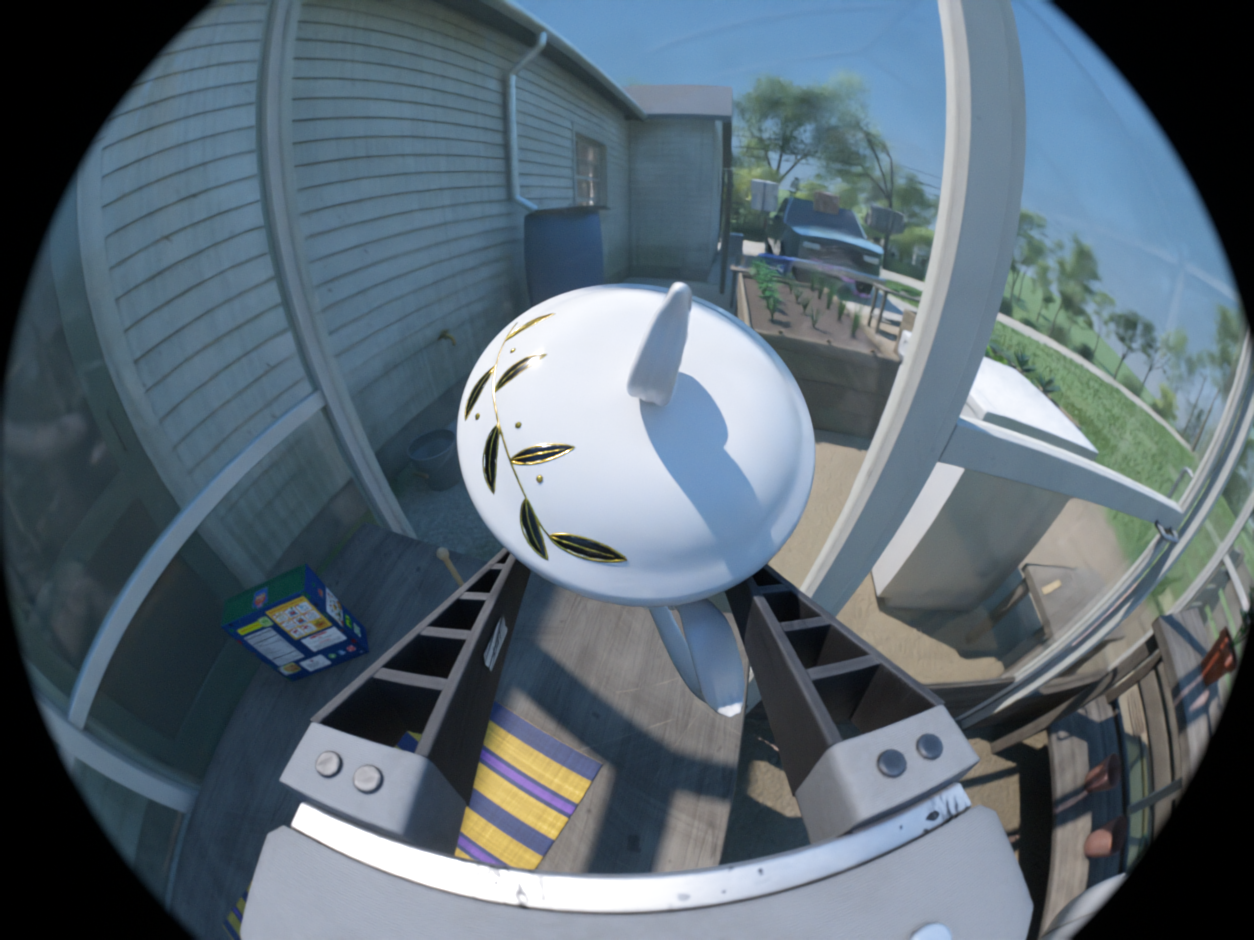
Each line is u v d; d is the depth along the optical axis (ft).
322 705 0.896
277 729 0.762
